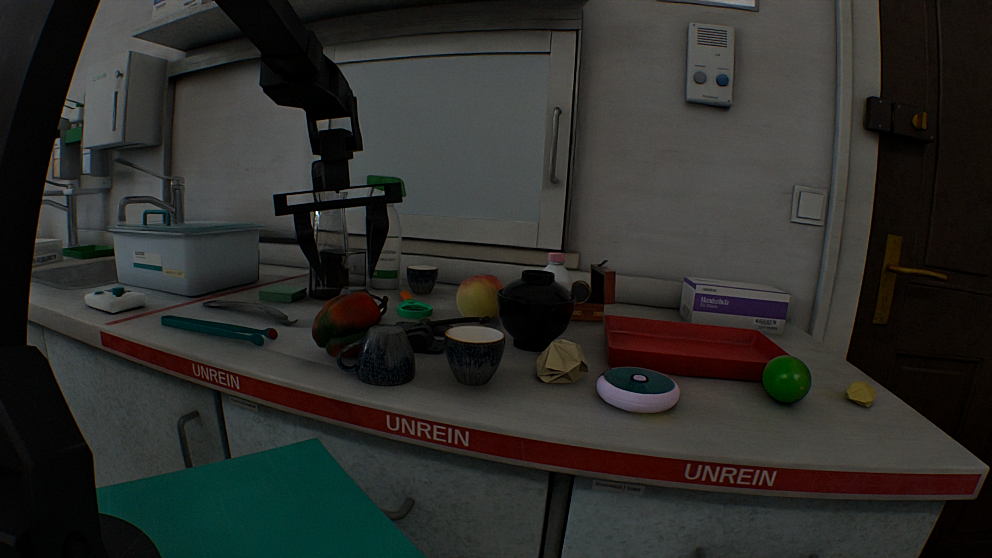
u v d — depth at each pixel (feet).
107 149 4.005
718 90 2.701
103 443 2.036
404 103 3.250
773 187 2.808
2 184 0.300
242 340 1.786
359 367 1.506
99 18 4.005
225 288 2.681
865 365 2.842
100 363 1.877
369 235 1.757
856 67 2.437
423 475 1.460
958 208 2.459
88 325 1.752
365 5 3.071
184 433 1.619
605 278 2.513
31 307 1.935
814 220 2.758
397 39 3.137
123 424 1.918
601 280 2.785
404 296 2.699
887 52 2.387
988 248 2.430
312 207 1.547
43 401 0.325
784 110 2.685
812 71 2.575
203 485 1.005
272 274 3.331
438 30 3.028
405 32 3.085
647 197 3.034
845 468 1.063
